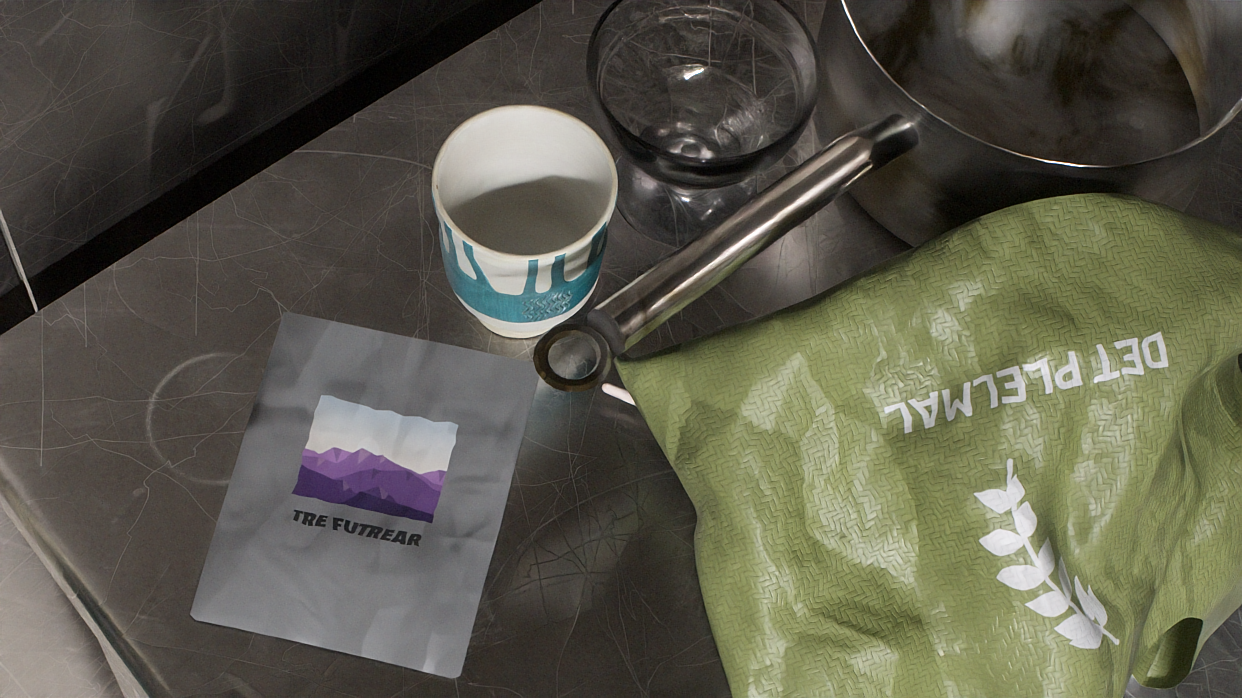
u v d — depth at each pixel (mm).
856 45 939
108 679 1529
